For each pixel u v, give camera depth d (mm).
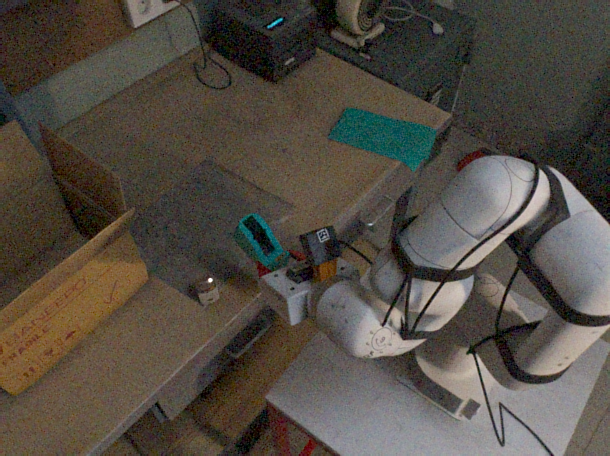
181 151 1230
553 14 1908
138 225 1100
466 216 506
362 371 932
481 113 2389
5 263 991
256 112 1309
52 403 877
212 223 1100
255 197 1141
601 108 2002
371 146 1227
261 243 838
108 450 1449
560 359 579
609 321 517
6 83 1110
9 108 1120
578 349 564
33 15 1077
